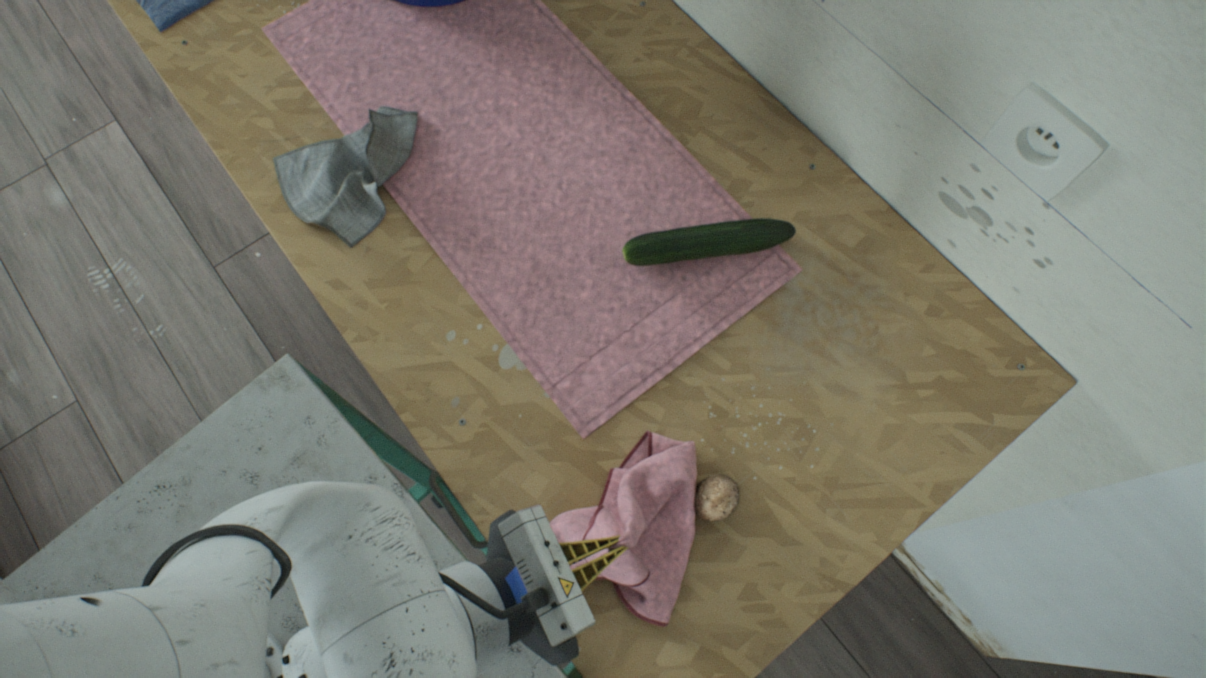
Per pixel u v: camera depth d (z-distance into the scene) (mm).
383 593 394
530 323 811
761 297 819
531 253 842
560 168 881
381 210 864
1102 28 546
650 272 831
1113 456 813
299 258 848
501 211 861
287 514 350
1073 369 783
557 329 808
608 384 786
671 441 755
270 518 340
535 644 544
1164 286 634
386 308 825
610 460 762
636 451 762
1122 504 849
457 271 835
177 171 1879
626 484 712
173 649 253
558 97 918
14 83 1983
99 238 1813
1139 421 751
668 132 898
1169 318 649
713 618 707
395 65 938
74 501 1586
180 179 1870
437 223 857
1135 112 564
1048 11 572
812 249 845
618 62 942
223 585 296
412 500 713
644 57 945
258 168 892
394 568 403
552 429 774
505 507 746
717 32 941
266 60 949
